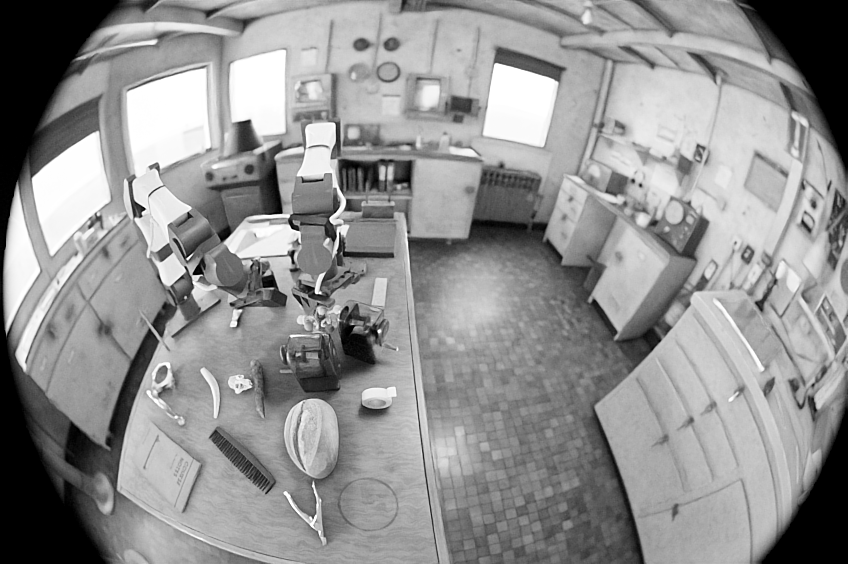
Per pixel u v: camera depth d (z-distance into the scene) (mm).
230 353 510
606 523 800
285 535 257
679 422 712
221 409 403
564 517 873
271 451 371
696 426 619
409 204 2602
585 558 662
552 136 2368
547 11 1041
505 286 2213
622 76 1649
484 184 2694
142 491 178
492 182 2547
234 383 426
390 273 804
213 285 382
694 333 721
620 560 591
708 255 1244
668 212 1377
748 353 465
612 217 2244
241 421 398
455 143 2264
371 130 2127
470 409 1358
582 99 2063
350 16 1362
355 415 463
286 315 628
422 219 2380
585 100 2068
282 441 392
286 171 1870
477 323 1859
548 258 2663
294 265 763
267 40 1319
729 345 525
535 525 857
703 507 387
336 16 1333
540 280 2340
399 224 1049
